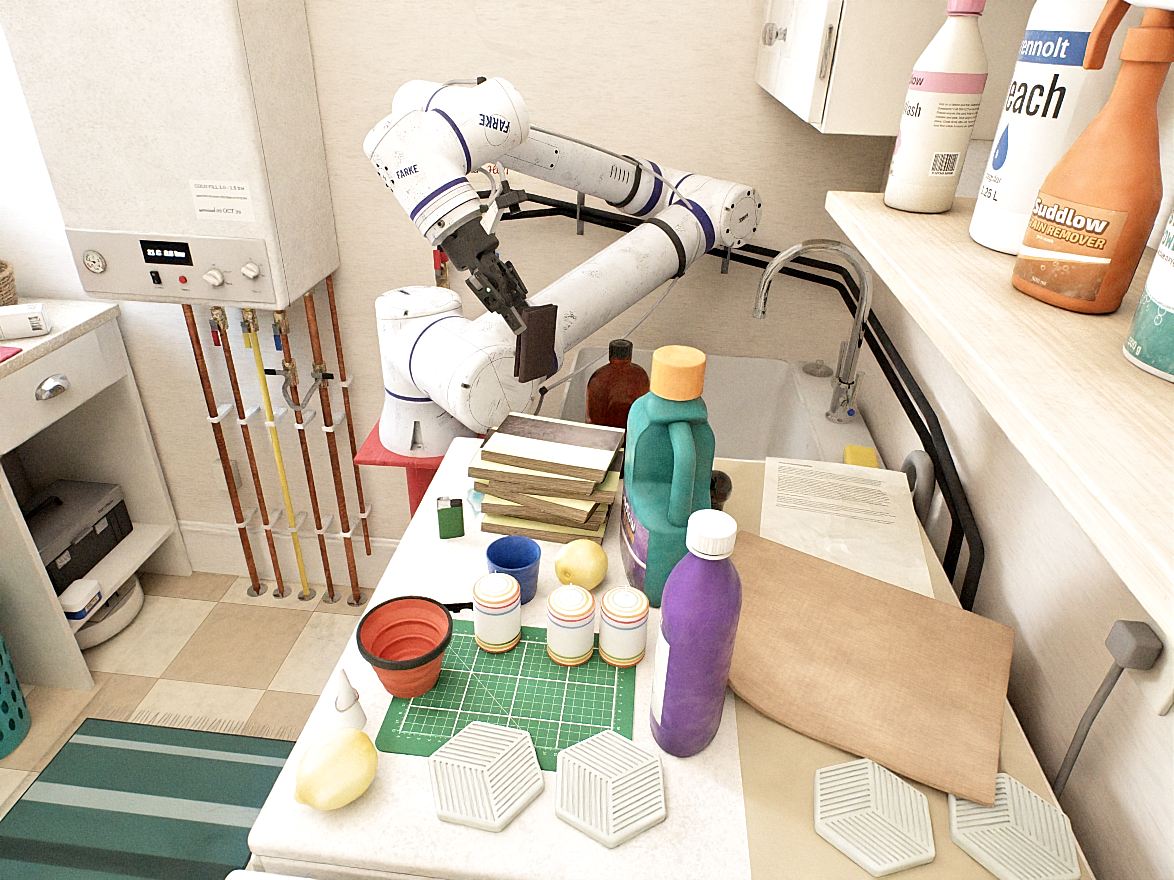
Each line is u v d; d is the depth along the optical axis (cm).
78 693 193.6
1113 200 49.9
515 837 61.9
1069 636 79.5
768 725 72.3
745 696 73.3
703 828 63.0
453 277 180.3
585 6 149.1
